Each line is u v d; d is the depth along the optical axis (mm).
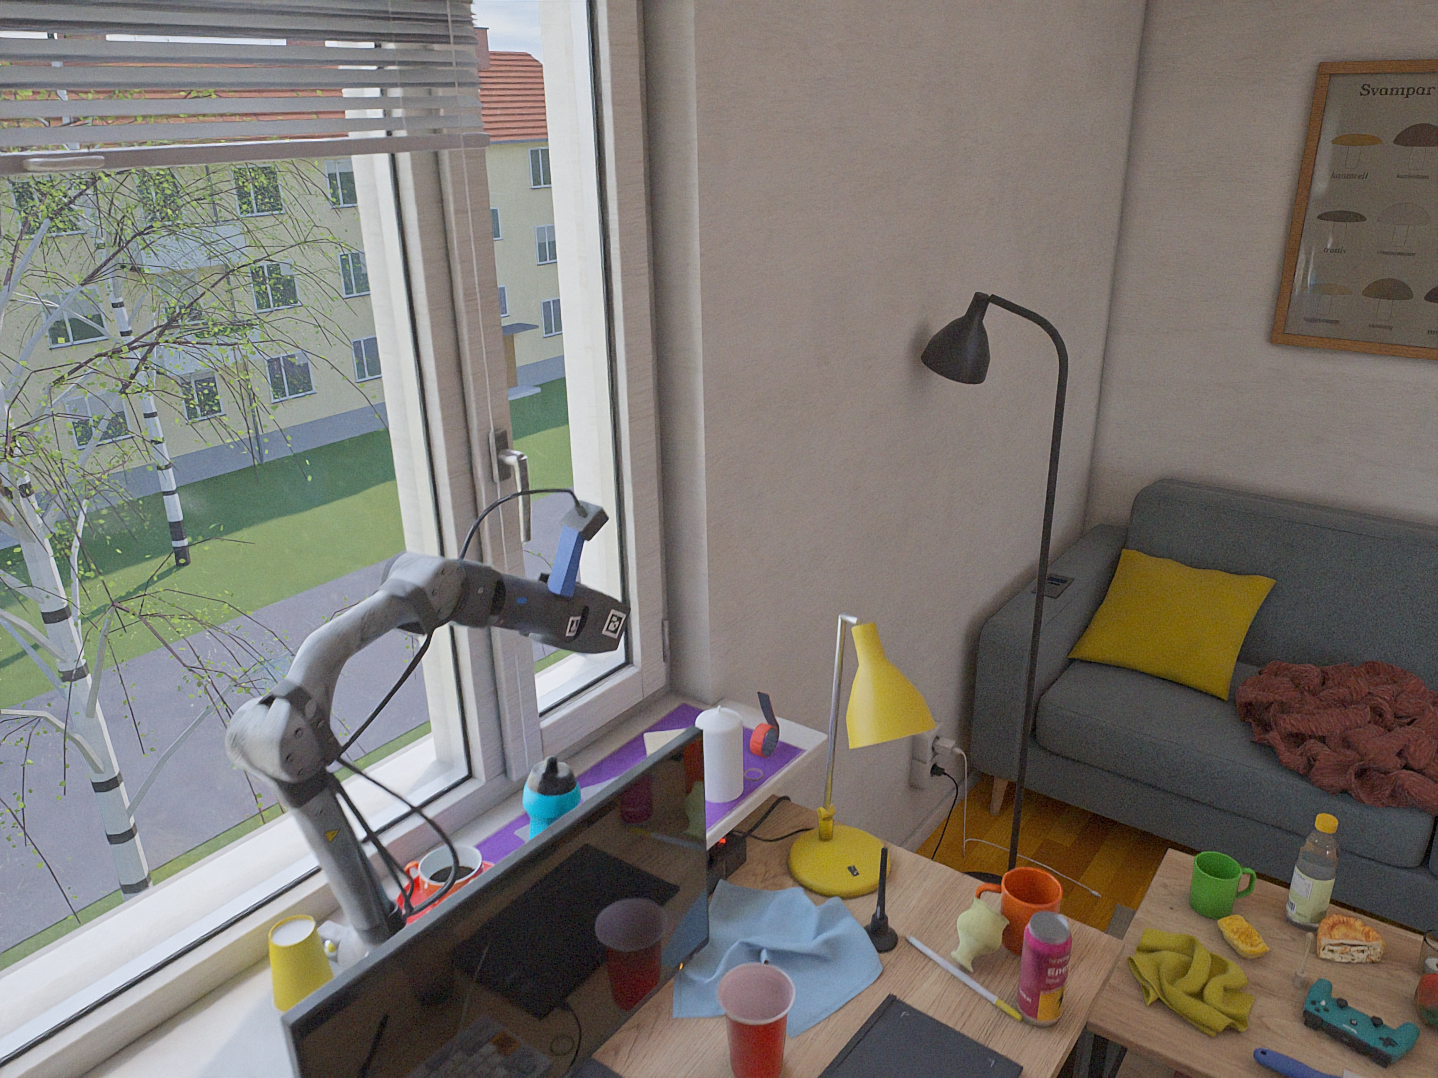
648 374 1679
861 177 1927
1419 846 2280
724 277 1670
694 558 1815
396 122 1121
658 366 1728
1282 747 2408
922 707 1428
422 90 1273
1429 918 2312
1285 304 2892
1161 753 2553
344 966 1210
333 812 1060
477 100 1196
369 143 1086
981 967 1487
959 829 2924
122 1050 1229
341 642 1041
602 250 1581
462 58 1161
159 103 935
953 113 2152
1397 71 2591
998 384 2637
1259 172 2851
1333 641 2782
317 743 1003
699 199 1582
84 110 882
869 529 2250
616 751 1774
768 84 1654
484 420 1432
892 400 2208
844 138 1855
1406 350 2760
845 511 2149
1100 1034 1780
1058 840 2875
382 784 1035
